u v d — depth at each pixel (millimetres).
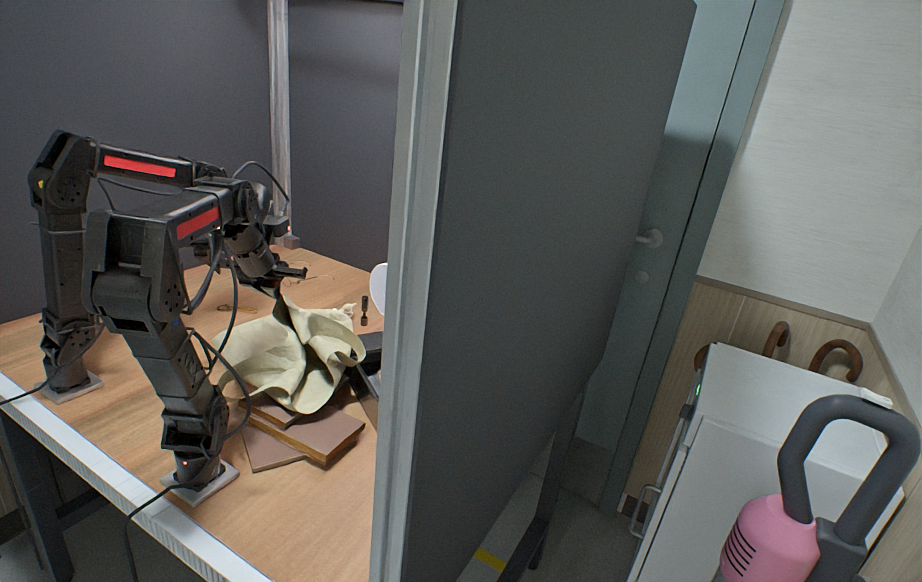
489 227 429
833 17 1139
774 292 1378
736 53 1226
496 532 1700
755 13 1171
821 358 1332
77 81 1084
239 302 1323
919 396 918
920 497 798
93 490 1383
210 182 731
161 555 1472
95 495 1370
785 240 1327
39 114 1043
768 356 1329
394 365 424
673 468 1018
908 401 946
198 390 692
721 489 982
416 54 325
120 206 1244
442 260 374
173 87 1268
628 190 915
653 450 1703
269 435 871
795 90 1216
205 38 1299
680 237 1423
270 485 798
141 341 594
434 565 586
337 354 966
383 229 1519
